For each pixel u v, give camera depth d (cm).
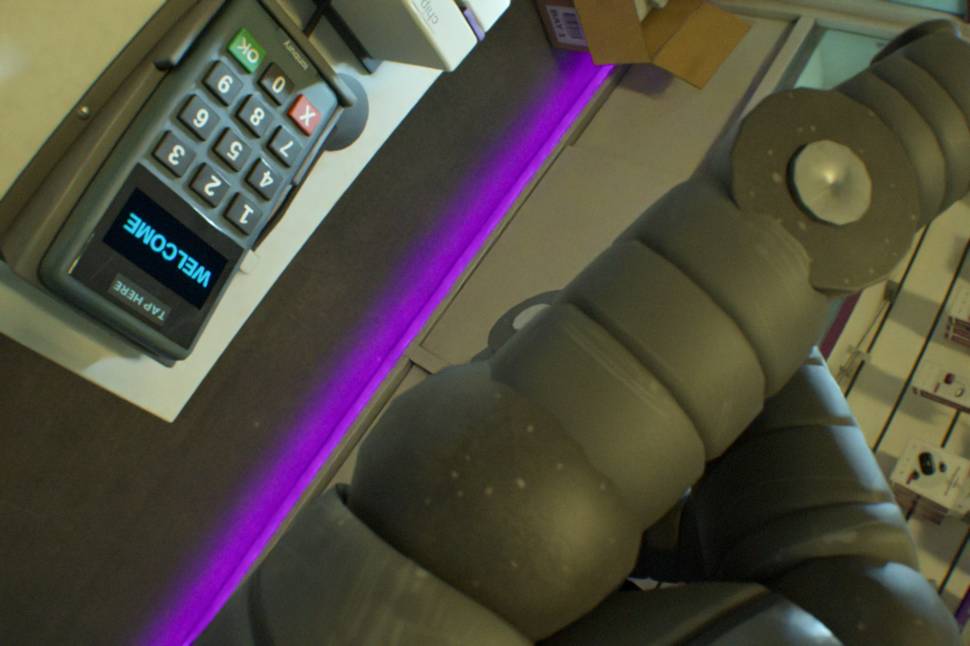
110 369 33.0
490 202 172.5
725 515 5.2
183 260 27.9
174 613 147.5
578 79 178.5
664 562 9.8
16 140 25.9
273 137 30.4
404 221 154.9
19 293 28.3
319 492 151.1
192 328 28.8
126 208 25.3
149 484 131.4
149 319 27.0
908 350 126.0
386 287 158.6
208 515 145.2
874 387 126.1
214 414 137.2
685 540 9.7
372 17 31.9
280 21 29.9
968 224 131.1
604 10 141.3
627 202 149.5
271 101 30.2
